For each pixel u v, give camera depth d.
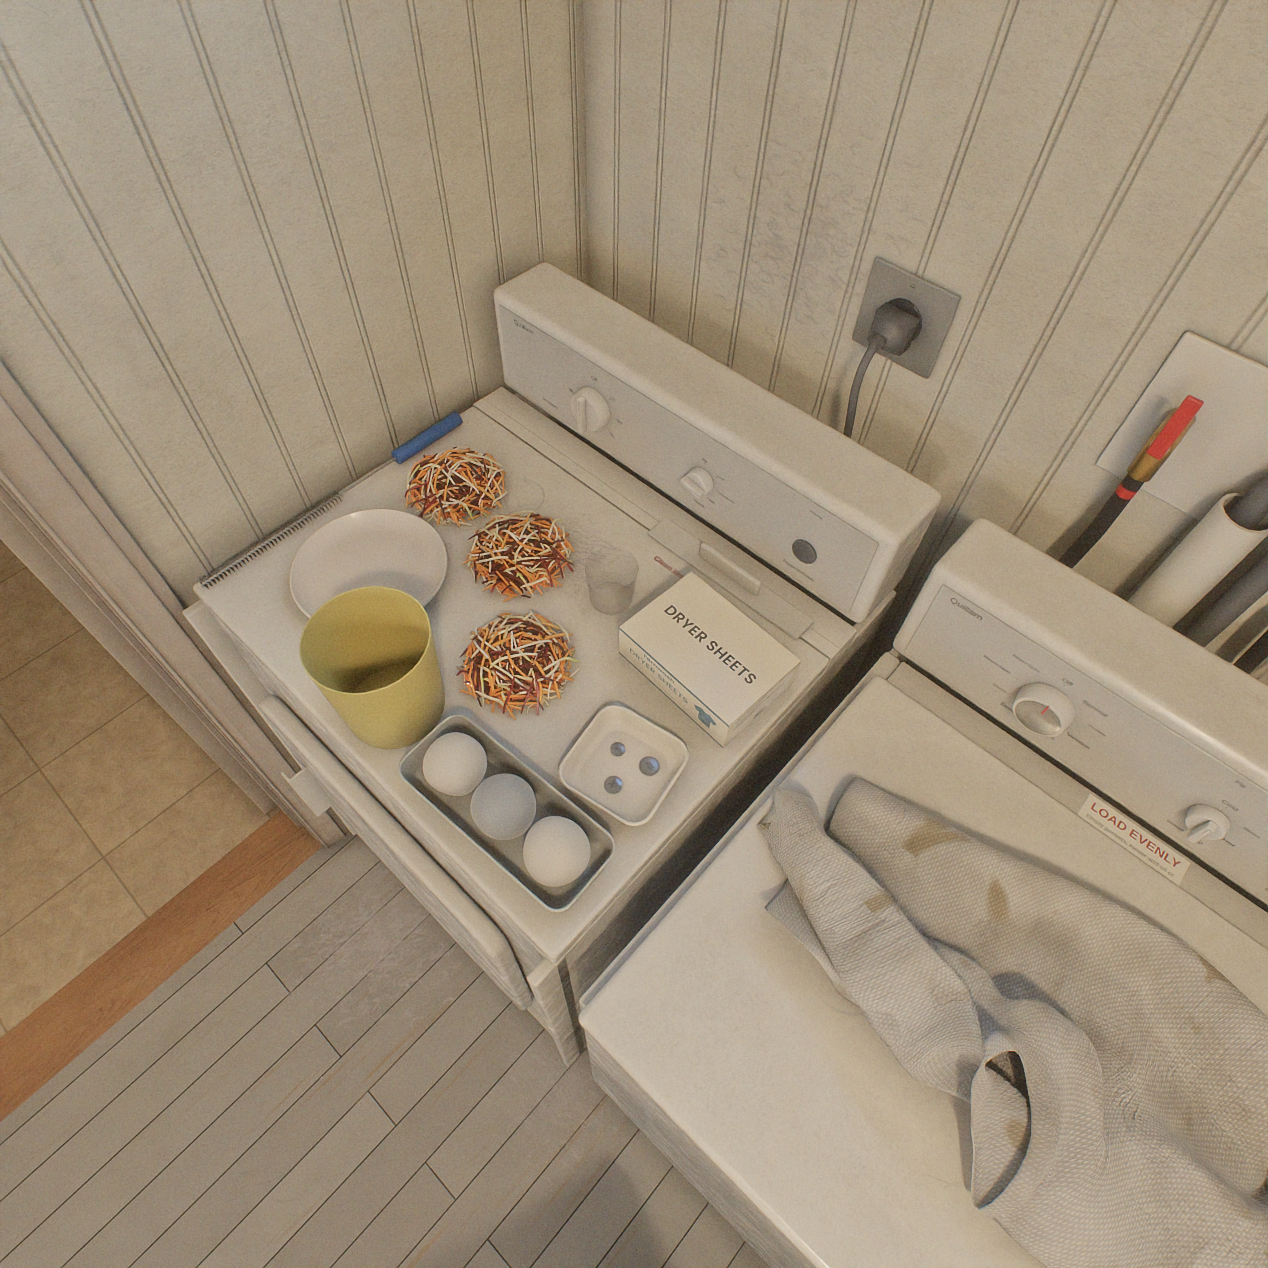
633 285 1.279
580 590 1.068
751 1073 0.736
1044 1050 0.684
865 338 1.035
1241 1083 0.705
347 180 0.923
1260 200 0.678
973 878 0.795
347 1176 1.449
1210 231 0.717
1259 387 0.758
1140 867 0.854
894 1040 0.700
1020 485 1.016
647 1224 1.423
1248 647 0.936
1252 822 0.795
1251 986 0.789
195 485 1.008
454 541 1.109
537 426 1.241
